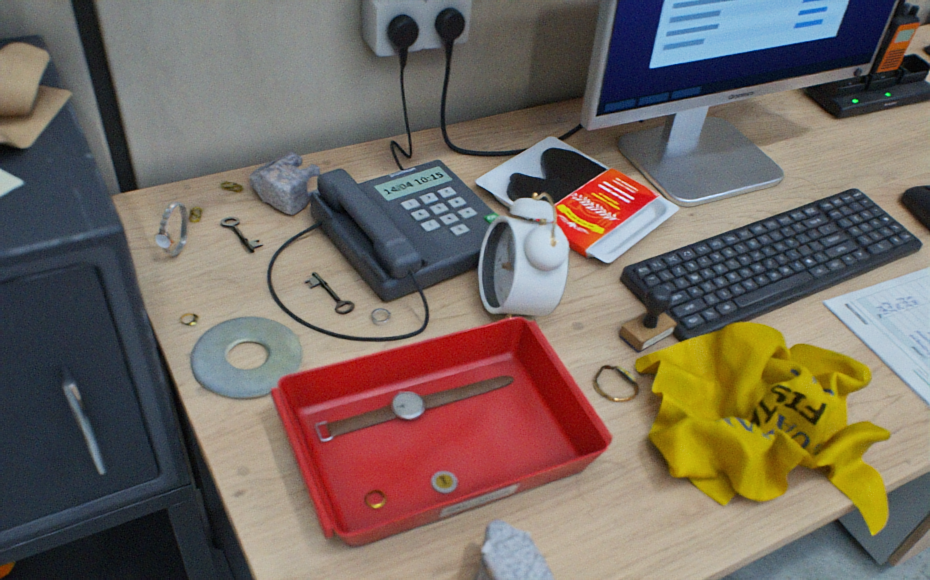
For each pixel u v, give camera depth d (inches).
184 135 43.91
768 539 33.63
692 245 44.30
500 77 51.29
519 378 37.72
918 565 68.15
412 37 43.36
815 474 36.05
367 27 43.79
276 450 34.02
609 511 33.73
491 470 34.26
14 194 29.56
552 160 48.03
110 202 29.85
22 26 36.62
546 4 49.16
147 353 33.56
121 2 37.88
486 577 29.58
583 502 33.89
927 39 65.54
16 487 35.35
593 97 41.79
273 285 40.23
